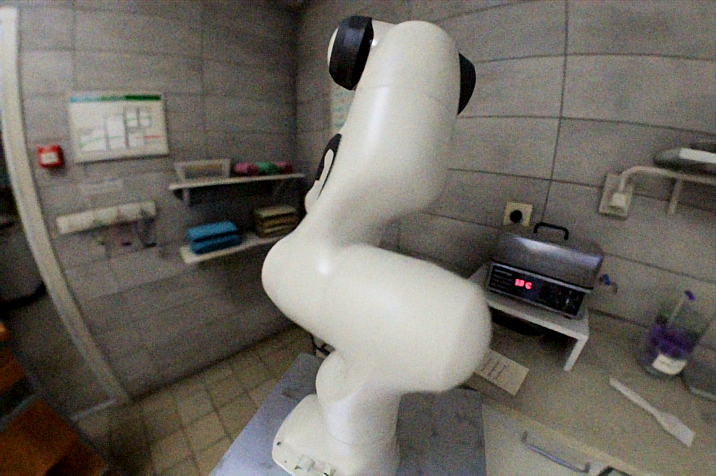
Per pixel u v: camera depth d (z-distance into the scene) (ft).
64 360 3.856
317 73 4.229
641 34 1.311
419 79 0.598
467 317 0.507
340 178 0.658
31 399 1.237
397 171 0.608
